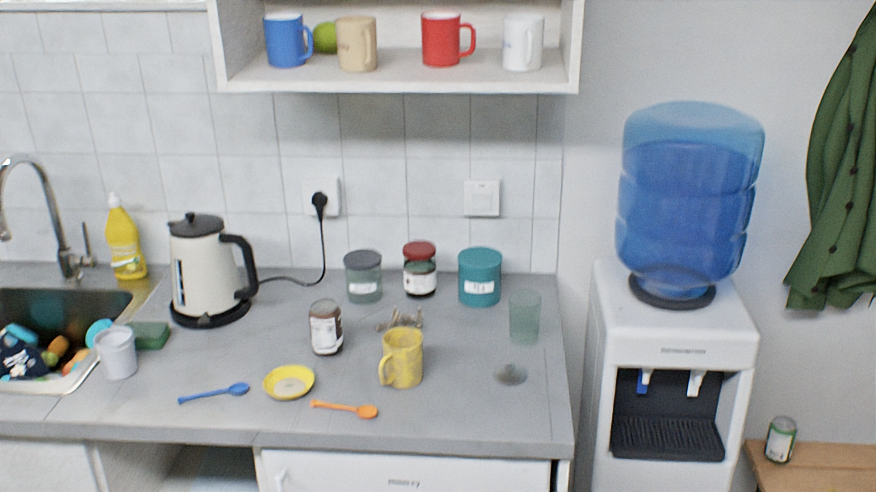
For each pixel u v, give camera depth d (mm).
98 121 1824
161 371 1576
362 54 1472
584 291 1936
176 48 1729
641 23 1633
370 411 1446
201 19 1695
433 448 1398
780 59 1643
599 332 1684
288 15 1550
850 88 1584
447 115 1749
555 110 1724
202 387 1527
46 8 1694
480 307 1771
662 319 1590
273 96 1762
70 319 1915
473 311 1761
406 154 1800
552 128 1743
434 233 1887
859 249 1707
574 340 2004
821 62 1639
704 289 1695
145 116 1809
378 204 1864
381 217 1879
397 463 1450
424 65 1534
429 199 1847
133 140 1839
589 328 1867
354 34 1452
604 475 1733
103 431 1443
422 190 1838
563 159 1783
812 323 1925
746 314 1603
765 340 1958
